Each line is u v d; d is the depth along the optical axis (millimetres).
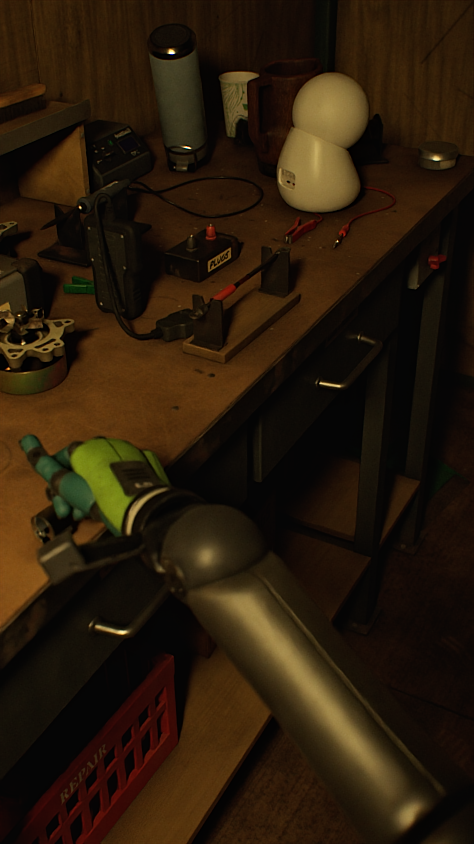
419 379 1981
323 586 1831
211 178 1675
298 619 595
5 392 1083
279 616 595
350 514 2012
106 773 1348
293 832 1614
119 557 641
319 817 1637
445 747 1753
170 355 1152
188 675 1651
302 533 1991
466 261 2607
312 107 1444
